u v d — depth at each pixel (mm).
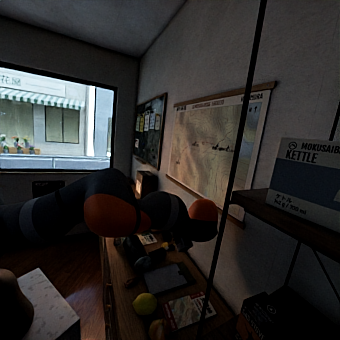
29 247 1962
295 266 487
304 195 180
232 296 700
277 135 545
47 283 723
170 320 620
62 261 1832
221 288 760
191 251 989
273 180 208
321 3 433
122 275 800
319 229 160
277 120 545
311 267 450
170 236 1108
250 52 638
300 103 483
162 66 1426
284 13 521
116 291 714
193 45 998
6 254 1811
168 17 1260
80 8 1261
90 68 1871
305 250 465
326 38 425
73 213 464
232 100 715
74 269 1752
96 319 1311
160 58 1471
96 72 1908
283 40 525
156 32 1474
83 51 1802
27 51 1590
